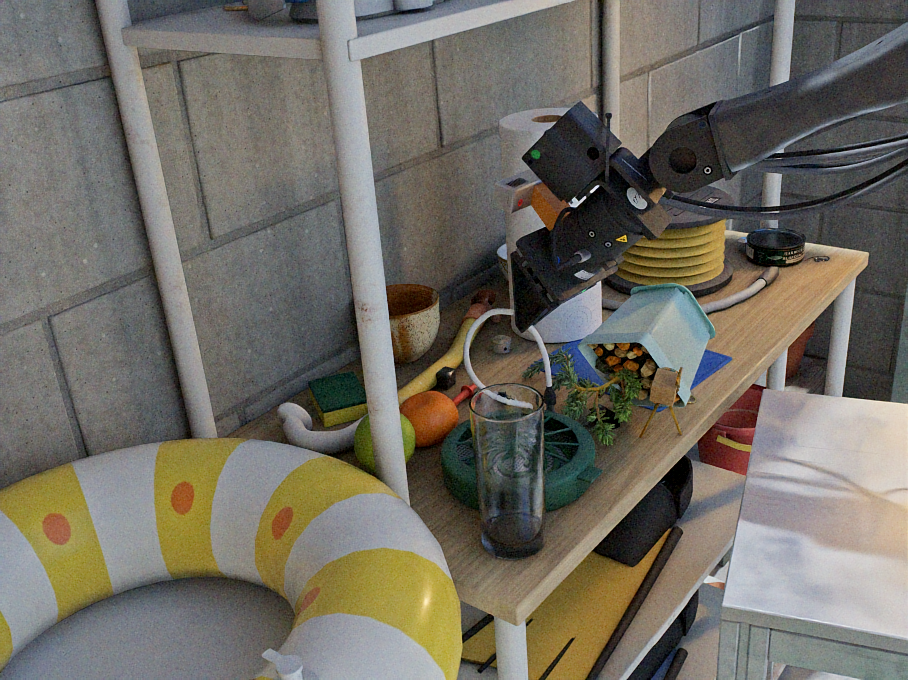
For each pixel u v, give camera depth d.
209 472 0.866
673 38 1.789
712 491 1.378
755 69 2.120
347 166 0.756
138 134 0.920
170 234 0.970
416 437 1.046
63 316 0.932
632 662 1.099
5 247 0.871
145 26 0.877
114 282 0.973
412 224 1.314
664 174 0.846
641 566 1.226
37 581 0.811
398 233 1.295
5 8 0.825
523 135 1.165
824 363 2.333
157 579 0.888
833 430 1.034
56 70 0.872
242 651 0.835
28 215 0.882
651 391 1.000
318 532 0.778
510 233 1.245
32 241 0.890
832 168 0.882
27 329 0.905
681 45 1.820
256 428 1.134
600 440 1.056
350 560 0.732
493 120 1.406
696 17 1.844
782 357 1.300
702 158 0.827
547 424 1.063
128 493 0.859
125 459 0.884
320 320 1.213
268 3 0.817
